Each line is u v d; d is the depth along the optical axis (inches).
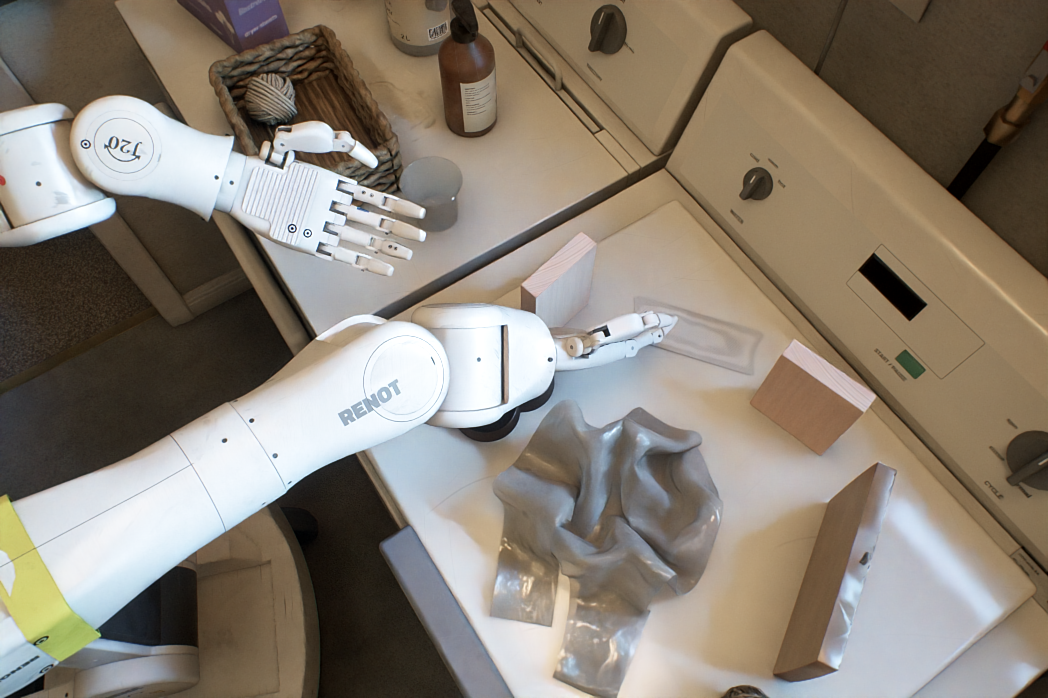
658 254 37.05
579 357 28.31
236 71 40.22
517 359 26.12
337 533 68.23
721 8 36.05
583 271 32.60
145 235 67.04
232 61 39.66
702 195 38.99
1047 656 29.79
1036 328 28.59
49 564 18.83
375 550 67.55
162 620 41.98
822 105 33.35
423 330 23.38
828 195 33.49
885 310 33.06
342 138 27.14
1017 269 29.61
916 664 28.89
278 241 28.25
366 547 67.67
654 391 33.88
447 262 37.95
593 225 38.88
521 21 45.36
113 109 24.14
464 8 35.36
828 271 34.65
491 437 32.60
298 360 23.63
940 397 32.33
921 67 33.46
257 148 40.77
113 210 26.08
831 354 35.59
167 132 24.90
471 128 40.68
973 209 34.82
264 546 54.84
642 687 28.59
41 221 24.30
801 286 36.02
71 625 19.09
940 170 35.29
